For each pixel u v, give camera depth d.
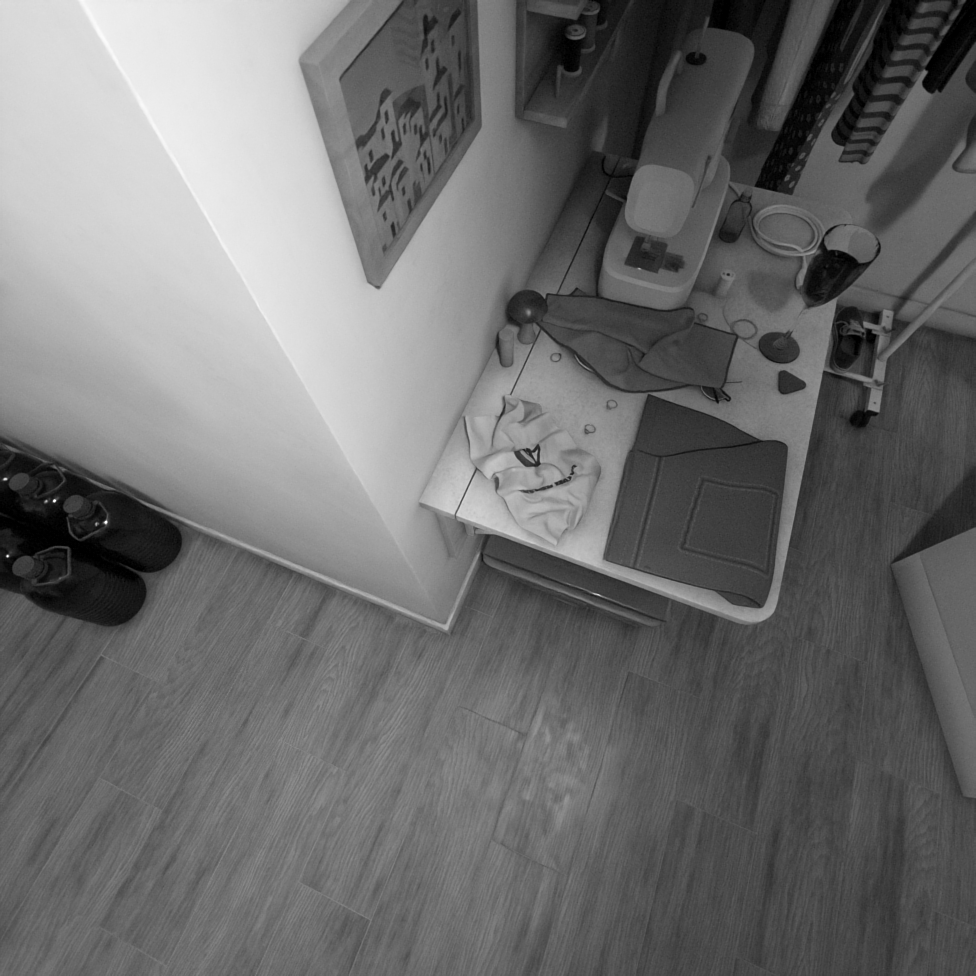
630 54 1.227
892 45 1.039
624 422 0.913
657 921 1.240
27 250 0.433
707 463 0.860
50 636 1.544
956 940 1.211
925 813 1.312
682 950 1.218
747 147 1.630
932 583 1.409
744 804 1.329
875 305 1.901
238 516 1.190
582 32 0.670
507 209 0.790
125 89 0.248
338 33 0.341
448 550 1.182
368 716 1.435
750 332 0.982
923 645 1.442
